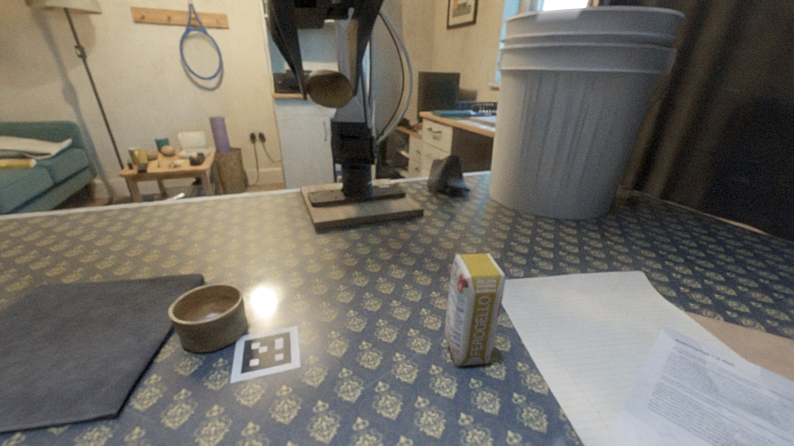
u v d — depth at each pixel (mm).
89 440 252
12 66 2205
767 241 602
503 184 719
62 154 2181
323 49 2841
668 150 774
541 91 592
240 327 348
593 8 507
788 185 598
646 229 635
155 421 266
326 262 493
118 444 250
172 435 257
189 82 2592
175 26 2425
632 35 518
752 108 626
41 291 400
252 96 2790
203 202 696
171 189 2398
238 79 2703
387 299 417
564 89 570
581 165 617
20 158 1989
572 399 292
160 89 2543
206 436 257
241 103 2781
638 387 302
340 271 472
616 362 329
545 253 537
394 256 515
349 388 299
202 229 581
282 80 2488
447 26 2857
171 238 548
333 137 609
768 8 592
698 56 698
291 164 2724
